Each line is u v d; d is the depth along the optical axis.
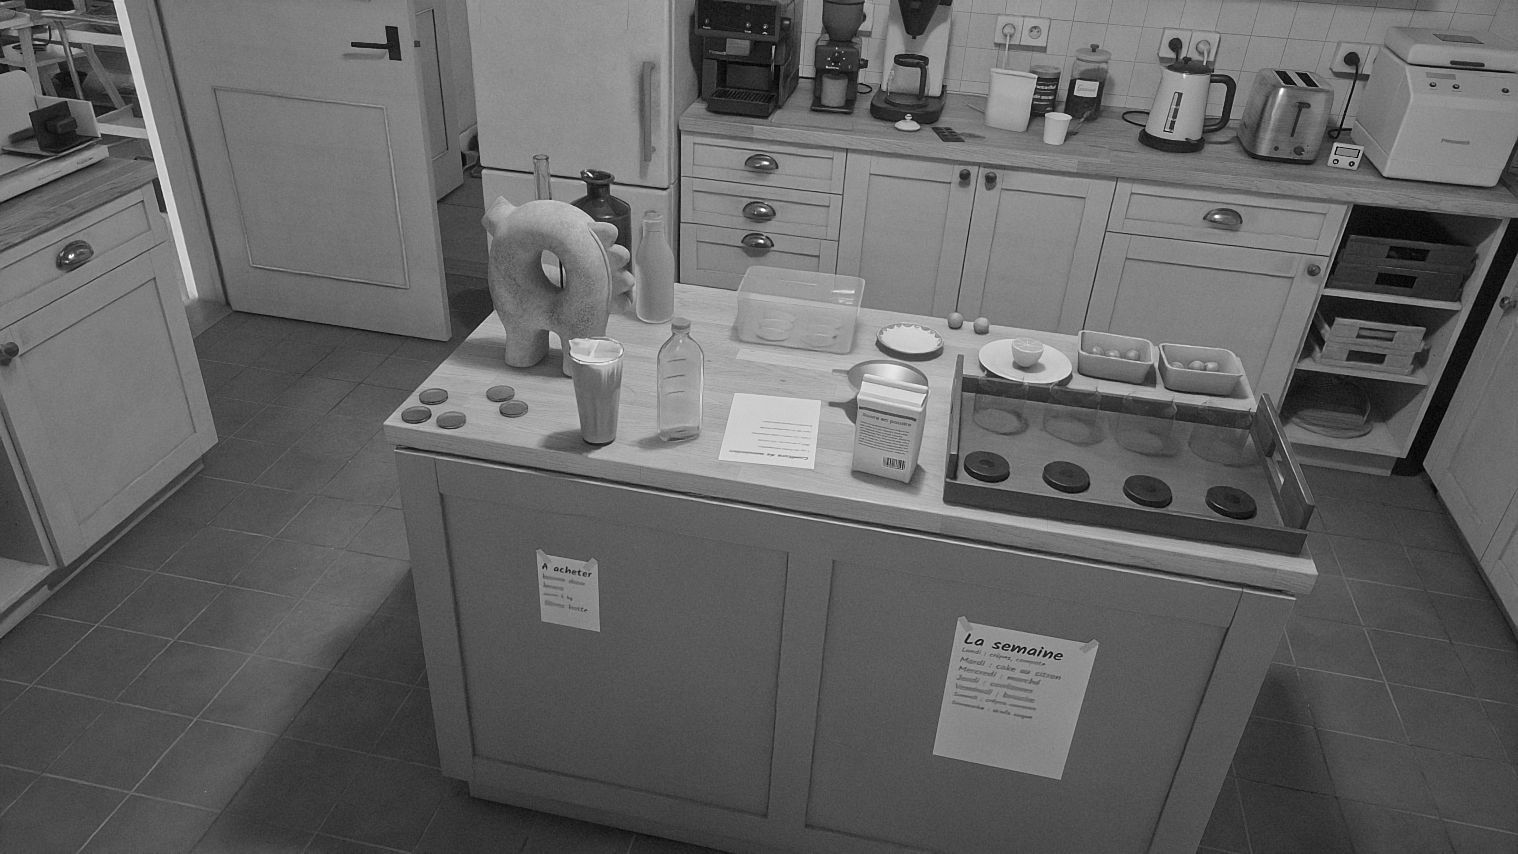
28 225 2.337
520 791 2.108
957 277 3.289
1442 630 2.792
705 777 1.988
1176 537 1.566
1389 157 2.944
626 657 1.875
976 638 1.689
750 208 3.298
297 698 2.423
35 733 2.313
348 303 3.866
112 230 2.603
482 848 2.117
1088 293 3.228
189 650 2.534
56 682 2.435
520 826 2.163
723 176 3.285
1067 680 1.693
